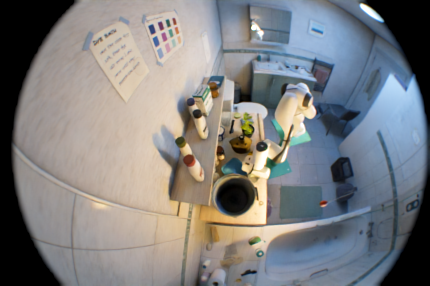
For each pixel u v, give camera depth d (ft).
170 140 1.785
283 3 2.917
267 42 5.016
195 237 2.758
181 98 2.020
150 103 1.256
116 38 0.544
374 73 2.956
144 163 1.233
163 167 1.618
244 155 3.780
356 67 4.209
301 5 2.630
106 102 0.688
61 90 0.279
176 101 1.861
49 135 0.252
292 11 3.181
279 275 2.778
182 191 1.801
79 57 0.316
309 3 2.293
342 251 2.845
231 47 5.948
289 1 2.682
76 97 0.413
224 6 3.719
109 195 0.744
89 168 0.579
